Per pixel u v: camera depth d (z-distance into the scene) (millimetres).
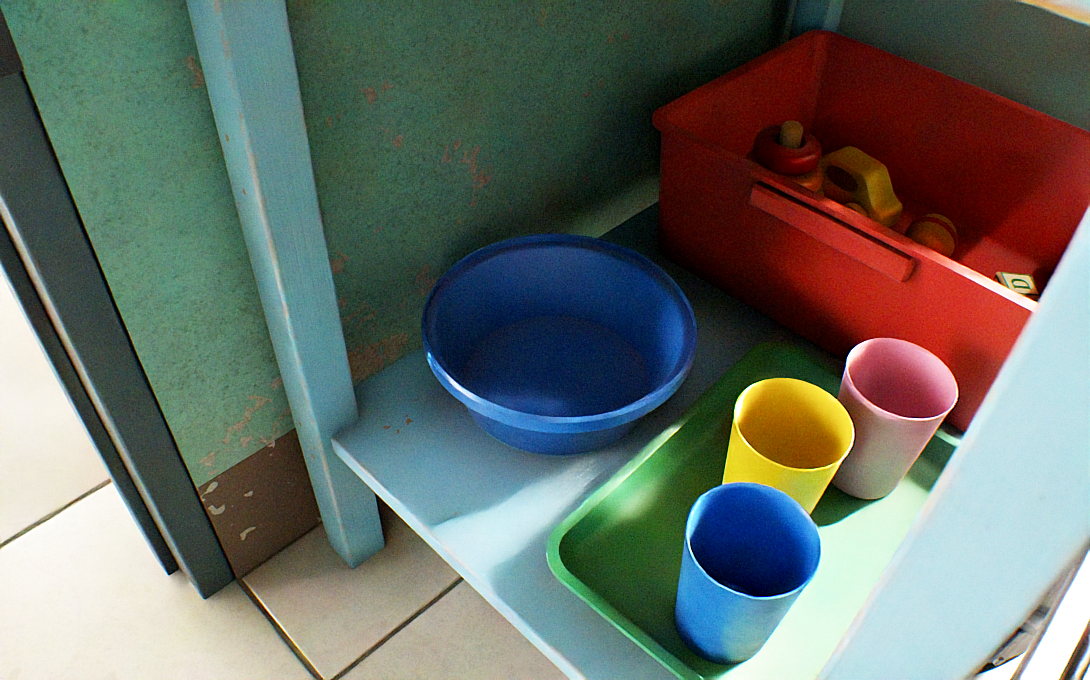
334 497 648
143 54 426
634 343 674
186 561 653
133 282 493
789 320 688
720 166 652
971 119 751
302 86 510
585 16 666
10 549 724
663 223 737
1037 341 168
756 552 491
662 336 639
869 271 601
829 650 489
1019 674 406
